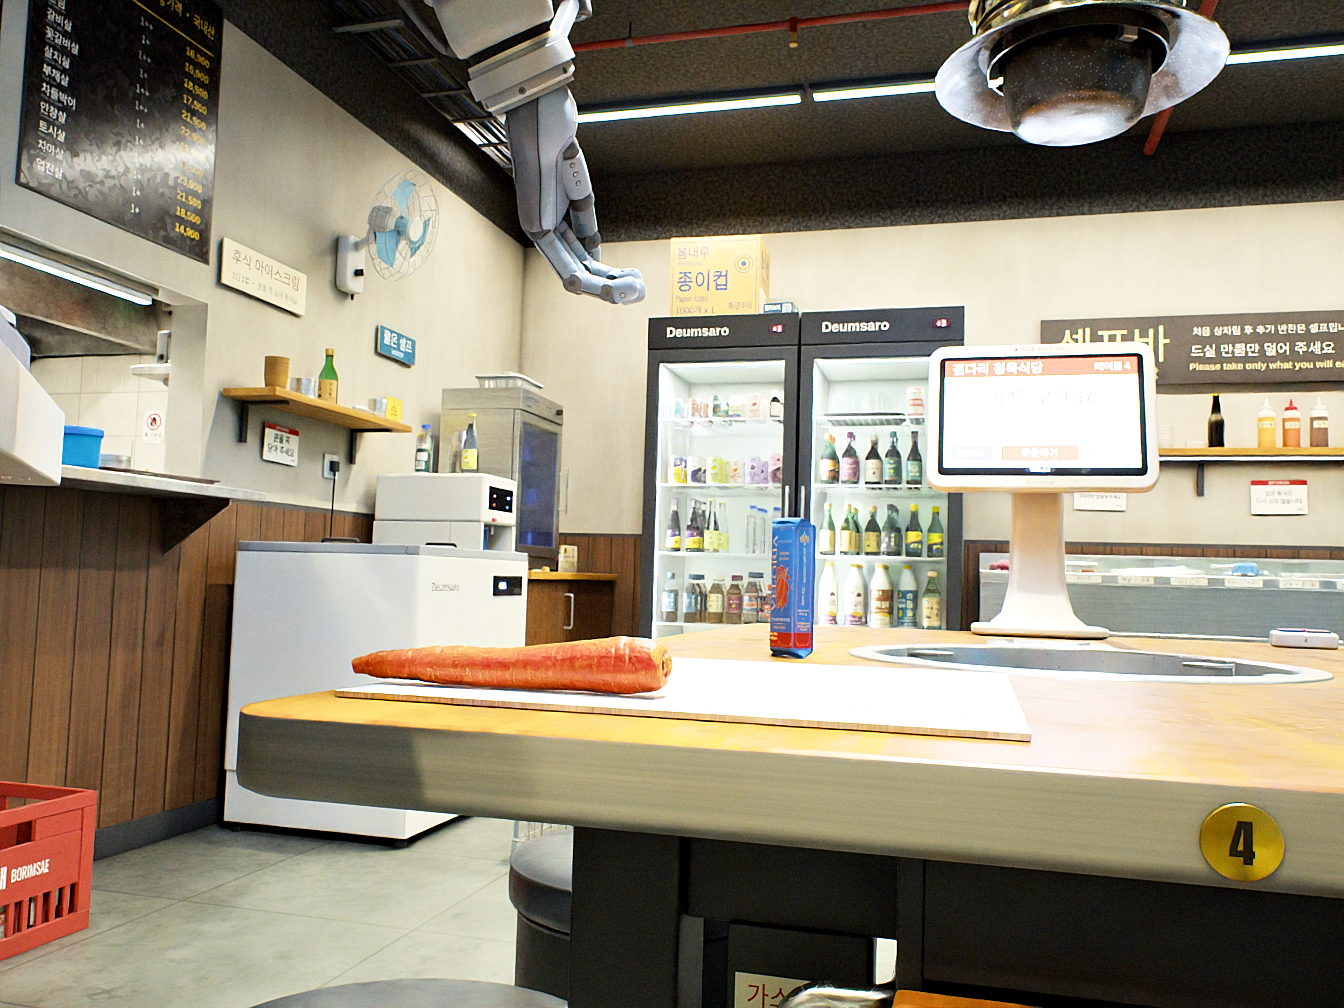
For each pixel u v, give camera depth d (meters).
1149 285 4.699
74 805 2.274
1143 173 4.739
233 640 3.218
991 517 4.803
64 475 2.432
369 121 4.081
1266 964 0.376
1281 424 4.521
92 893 2.553
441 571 3.207
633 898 0.466
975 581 4.801
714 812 0.399
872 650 0.972
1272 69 4.130
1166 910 0.386
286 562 3.190
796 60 4.169
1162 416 4.646
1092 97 0.913
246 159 3.394
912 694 0.574
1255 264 4.593
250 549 3.230
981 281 4.889
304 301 3.664
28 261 2.676
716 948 1.202
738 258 4.673
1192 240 4.666
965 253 4.917
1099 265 4.760
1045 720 0.505
